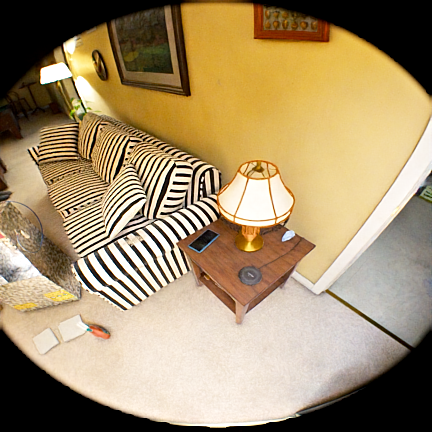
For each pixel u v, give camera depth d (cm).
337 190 84.7
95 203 150.8
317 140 78.5
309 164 87.6
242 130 104.3
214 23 76.0
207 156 141.3
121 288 110.9
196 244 102.4
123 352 114.1
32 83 499.9
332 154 77.3
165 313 132.3
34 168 291.6
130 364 109.1
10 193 242.0
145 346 116.9
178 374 105.2
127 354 113.3
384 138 60.6
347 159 74.0
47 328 123.4
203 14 75.8
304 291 139.4
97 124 181.0
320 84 64.9
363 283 140.3
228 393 97.1
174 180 115.4
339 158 76.1
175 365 108.9
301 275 139.3
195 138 139.3
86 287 90.1
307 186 95.0
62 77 226.1
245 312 106.8
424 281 136.0
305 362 106.6
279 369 105.0
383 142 61.5
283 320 125.8
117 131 161.1
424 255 152.7
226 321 127.2
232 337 119.8
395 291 133.3
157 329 124.6
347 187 80.5
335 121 69.1
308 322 123.7
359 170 72.9
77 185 167.7
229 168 130.9
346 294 135.4
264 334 120.2
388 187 68.2
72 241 125.0
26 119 534.7
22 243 102.1
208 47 86.9
